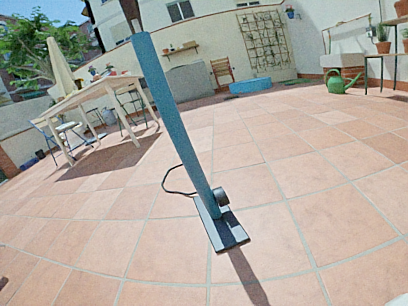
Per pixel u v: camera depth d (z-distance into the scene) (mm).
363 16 1091
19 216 699
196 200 556
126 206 627
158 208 578
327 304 173
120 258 380
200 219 487
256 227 407
